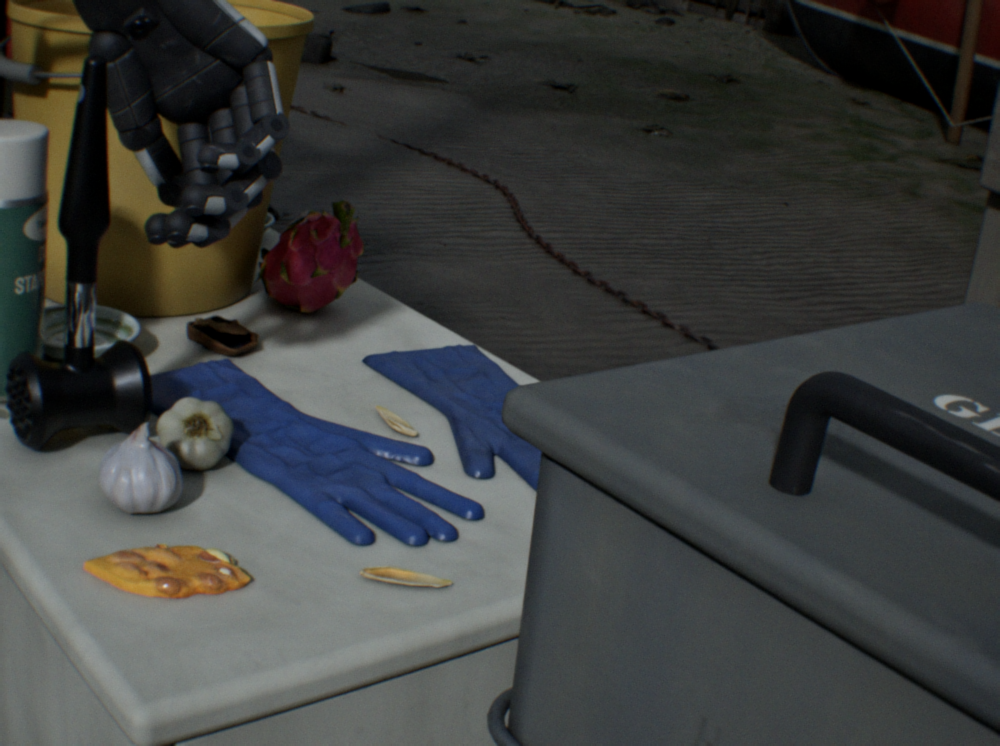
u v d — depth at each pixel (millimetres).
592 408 501
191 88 834
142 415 821
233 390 927
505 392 997
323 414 927
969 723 371
